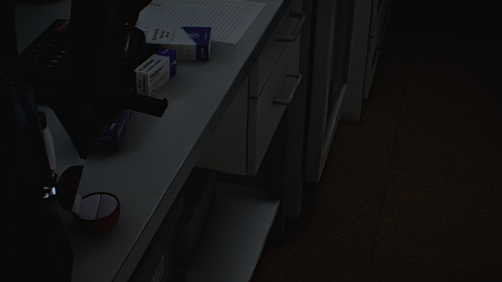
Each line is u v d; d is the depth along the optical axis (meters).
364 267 2.297
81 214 0.914
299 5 1.918
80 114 0.857
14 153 0.624
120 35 0.805
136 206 0.985
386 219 2.502
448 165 2.788
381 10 3.032
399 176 2.716
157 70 1.235
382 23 3.214
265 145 1.758
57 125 1.146
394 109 3.125
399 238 2.420
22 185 0.648
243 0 1.596
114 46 0.801
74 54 0.797
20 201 0.651
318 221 2.480
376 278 2.256
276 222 2.333
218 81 1.285
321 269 2.283
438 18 3.725
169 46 1.333
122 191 1.011
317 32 2.100
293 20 1.867
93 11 0.759
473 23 3.694
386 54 3.566
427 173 2.739
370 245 2.386
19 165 0.616
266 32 1.480
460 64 3.514
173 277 1.660
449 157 2.834
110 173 1.045
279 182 2.256
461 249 2.382
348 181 2.678
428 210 2.551
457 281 2.254
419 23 3.759
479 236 2.440
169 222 1.484
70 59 0.804
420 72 3.423
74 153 1.083
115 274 0.875
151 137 1.128
